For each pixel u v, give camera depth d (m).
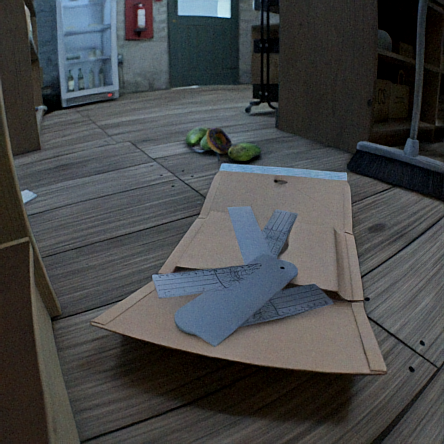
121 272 0.506
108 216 0.688
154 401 0.293
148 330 0.324
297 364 0.277
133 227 0.643
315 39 1.118
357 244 0.577
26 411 0.142
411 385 0.286
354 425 0.254
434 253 0.532
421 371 0.301
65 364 0.324
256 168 0.768
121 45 3.256
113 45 2.687
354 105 1.069
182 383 0.318
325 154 1.122
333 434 0.248
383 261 0.525
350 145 1.140
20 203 0.319
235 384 0.319
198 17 3.587
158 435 0.253
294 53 1.243
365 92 1.007
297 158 1.071
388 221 0.657
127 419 0.267
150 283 0.462
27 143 1.258
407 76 1.429
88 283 0.475
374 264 0.517
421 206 0.727
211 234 0.564
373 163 0.899
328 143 1.236
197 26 3.647
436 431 0.232
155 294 0.428
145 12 3.191
